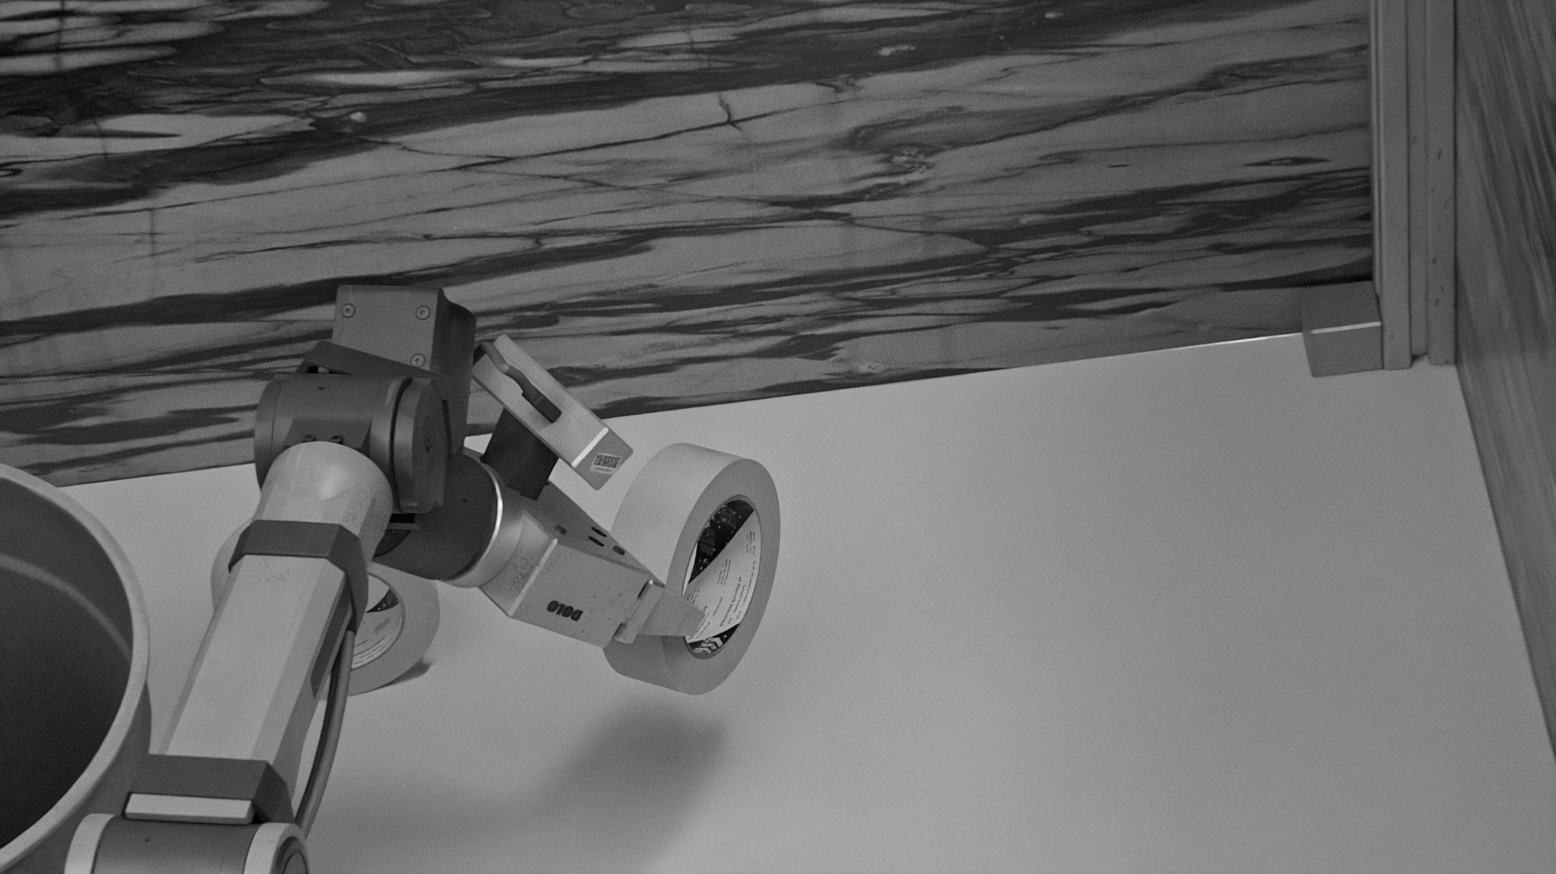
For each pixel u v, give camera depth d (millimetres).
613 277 2528
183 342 2541
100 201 2466
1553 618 2298
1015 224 2520
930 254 2531
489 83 2427
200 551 2562
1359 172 2510
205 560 2557
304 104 2429
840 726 2421
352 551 1930
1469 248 2444
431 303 2062
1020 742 2400
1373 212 2518
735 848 2370
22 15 2375
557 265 2519
